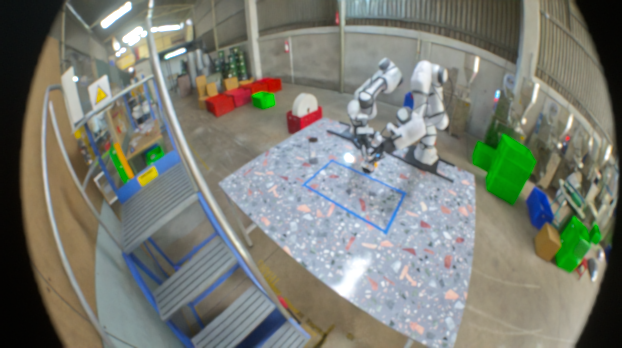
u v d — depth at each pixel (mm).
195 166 428
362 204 1031
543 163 1691
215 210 436
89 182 496
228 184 1197
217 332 694
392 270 720
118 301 364
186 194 842
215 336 672
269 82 5539
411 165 1294
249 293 898
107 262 433
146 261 964
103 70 950
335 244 846
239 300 859
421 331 494
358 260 775
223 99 4789
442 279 642
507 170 1672
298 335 902
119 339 213
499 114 2154
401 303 601
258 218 974
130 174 1563
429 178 1173
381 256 779
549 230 907
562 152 1362
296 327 924
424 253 760
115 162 1828
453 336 435
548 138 1493
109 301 296
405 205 1004
